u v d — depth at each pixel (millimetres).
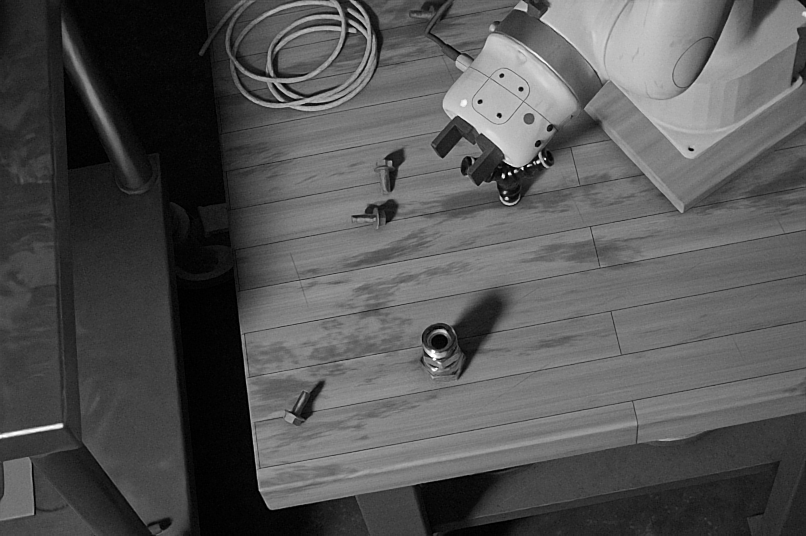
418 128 1354
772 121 1301
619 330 1240
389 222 1312
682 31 938
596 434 1206
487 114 980
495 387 1229
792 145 1304
